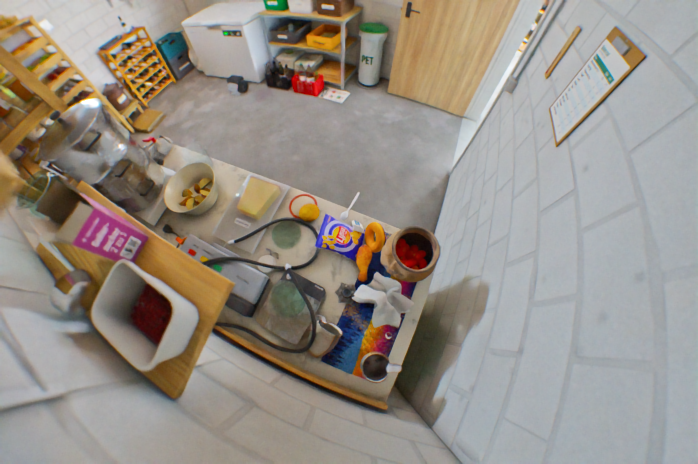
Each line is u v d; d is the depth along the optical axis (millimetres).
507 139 941
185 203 826
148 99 2390
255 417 327
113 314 252
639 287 213
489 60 1704
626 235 260
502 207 803
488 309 637
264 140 2170
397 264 674
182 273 324
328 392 635
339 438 371
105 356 236
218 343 605
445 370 707
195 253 737
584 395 226
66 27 1232
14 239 286
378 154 2130
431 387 735
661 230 200
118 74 1995
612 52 327
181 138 2195
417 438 479
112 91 1843
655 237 207
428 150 2180
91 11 1351
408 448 408
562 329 333
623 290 238
